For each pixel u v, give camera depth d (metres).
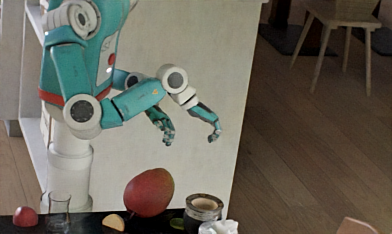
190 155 3.251
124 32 2.962
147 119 3.136
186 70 3.088
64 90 1.869
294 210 3.816
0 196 3.652
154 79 1.872
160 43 3.015
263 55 5.635
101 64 2.087
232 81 3.156
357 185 4.100
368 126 4.766
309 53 5.715
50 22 1.913
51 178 2.242
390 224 3.791
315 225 3.715
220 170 3.316
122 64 3.014
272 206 3.827
